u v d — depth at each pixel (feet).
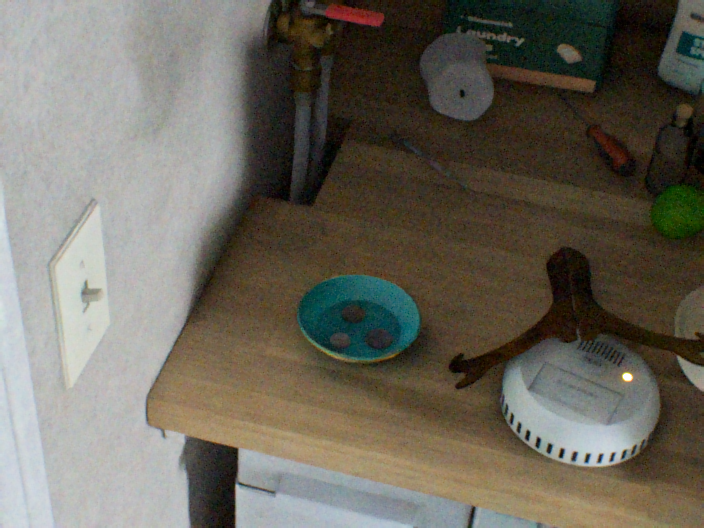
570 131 4.470
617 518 3.196
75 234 2.588
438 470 3.256
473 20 4.558
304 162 4.108
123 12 2.618
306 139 4.047
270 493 3.909
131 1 2.649
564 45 4.548
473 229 4.012
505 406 3.371
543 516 3.266
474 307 3.732
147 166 2.983
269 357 3.519
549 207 4.125
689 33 4.574
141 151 2.918
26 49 2.205
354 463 3.325
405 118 4.466
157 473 3.668
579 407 3.253
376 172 4.210
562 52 4.568
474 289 3.793
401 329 3.612
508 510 3.286
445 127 4.439
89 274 2.705
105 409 3.069
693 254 3.988
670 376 3.564
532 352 3.416
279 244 3.894
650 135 4.484
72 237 2.580
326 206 4.053
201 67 3.233
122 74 2.690
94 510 3.157
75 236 2.584
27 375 2.396
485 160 4.303
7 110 2.184
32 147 2.319
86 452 2.998
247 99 3.751
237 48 3.525
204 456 4.206
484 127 4.455
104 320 2.864
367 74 4.670
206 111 3.362
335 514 3.737
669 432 3.401
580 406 3.249
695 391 3.525
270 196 4.333
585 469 3.282
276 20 3.775
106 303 2.853
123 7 2.612
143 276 3.136
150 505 3.669
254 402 3.386
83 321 2.731
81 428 2.925
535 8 4.477
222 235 3.809
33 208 2.383
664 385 3.535
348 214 4.029
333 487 3.772
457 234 3.988
